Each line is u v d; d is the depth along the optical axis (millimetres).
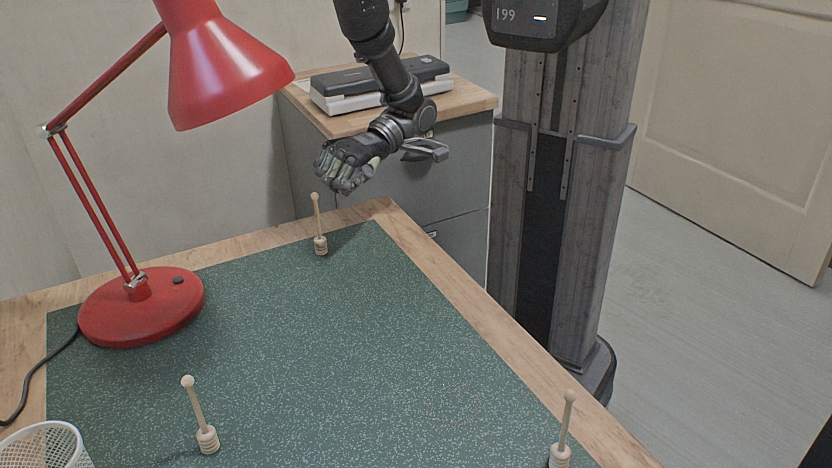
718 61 2098
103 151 1668
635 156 2563
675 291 2038
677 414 1605
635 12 979
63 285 921
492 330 802
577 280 1292
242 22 1672
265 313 848
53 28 1479
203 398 719
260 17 1687
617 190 1187
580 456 634
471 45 4623
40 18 1458
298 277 917
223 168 1851
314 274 922
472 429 667
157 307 836
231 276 925
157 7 568
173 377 750
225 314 849
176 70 575
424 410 692
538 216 1270
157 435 676
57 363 778
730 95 2092
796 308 1946
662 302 1992
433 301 857
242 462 642
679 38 2212
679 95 2281
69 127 1601
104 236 794
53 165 1628
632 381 1707
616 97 1060
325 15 1768
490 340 786
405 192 1610
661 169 2455
